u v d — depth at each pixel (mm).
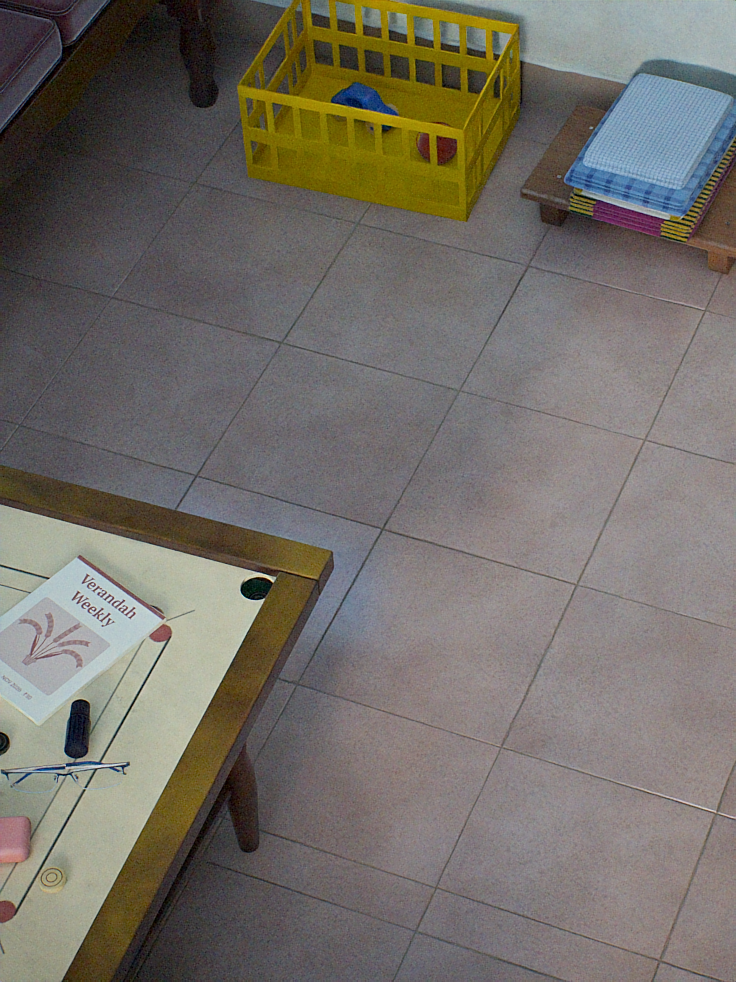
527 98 4213
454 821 3158
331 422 3678
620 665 3337
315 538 3512
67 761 2644
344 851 3127
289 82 4186
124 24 3842
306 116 4202
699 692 3302
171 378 3751
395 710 3288
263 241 3976
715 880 3088
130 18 3857
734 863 3106
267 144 4142
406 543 3502
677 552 3483
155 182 4087
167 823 2565
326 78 4277
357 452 3633
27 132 3623
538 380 3737
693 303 3855
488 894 3078
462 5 4131
